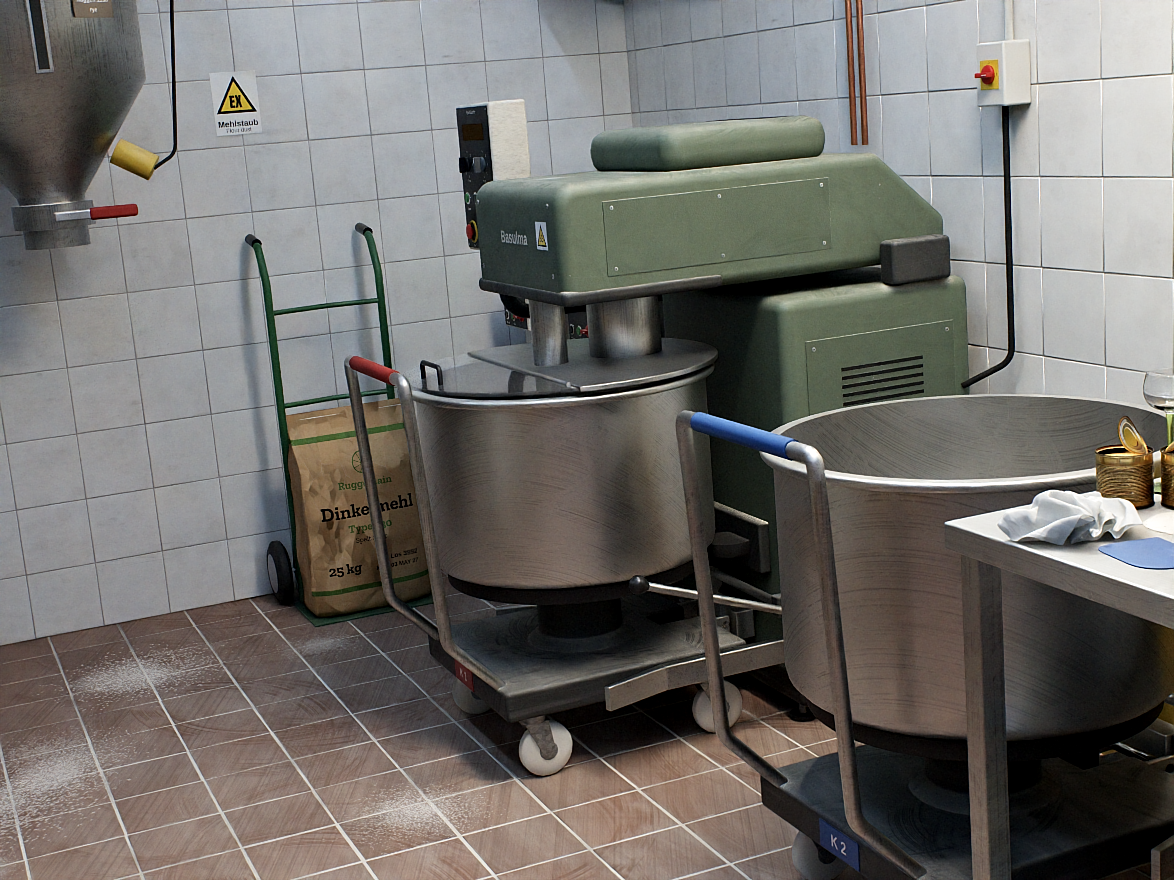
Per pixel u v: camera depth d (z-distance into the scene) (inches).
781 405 144.17
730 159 141.57
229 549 202.88
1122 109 132.16
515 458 136.03
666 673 142.59
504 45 207.34
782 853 124.55
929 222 148.37
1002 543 84.12
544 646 148.89
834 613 95.26
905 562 98.25
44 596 194.77
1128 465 87.41
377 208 203.90
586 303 136.01
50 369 191.15
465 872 125.81
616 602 149.83
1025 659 97.48
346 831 134.84
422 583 196.84
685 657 144.54
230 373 199.63
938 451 121.68
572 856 126.86
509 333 213.59
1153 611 74.49
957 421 121.09
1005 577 96.53
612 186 135.55
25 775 152.86
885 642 100.16
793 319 142.14
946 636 98.10
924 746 101.64
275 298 200.46
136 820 140.50
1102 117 134.52
